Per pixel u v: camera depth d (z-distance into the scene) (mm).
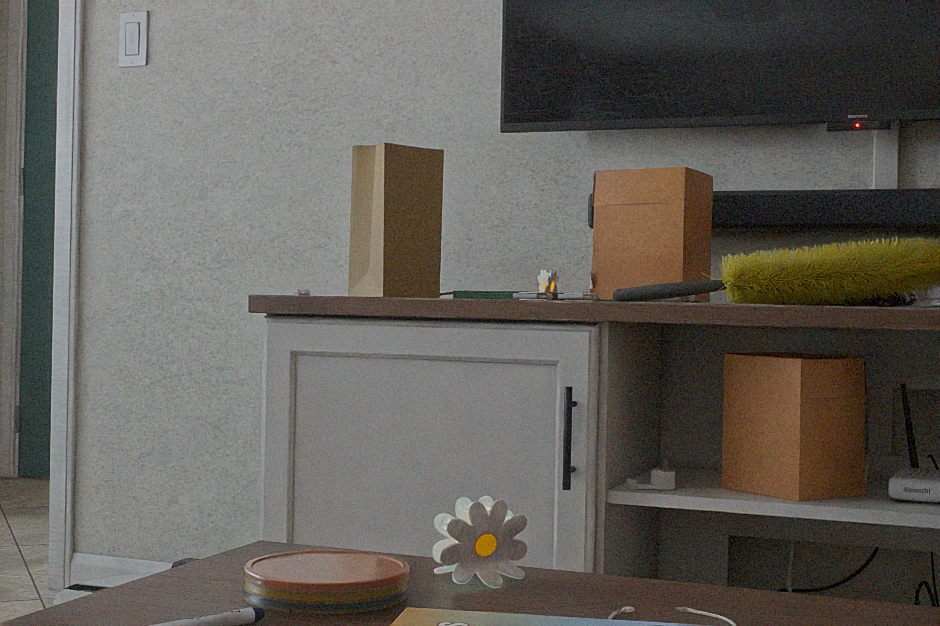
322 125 2552
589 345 1905
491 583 819
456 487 1989
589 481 1906
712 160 2270
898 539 2094
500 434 1963
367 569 780
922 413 2140
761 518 2174
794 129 2218
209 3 2648
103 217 2742
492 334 1960
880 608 785
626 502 1913
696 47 2184
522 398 1951
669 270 1992
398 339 2017
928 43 2048
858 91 2087
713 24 2173
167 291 2682
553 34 2276
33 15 4425
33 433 4415
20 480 4375
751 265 1849
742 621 746
